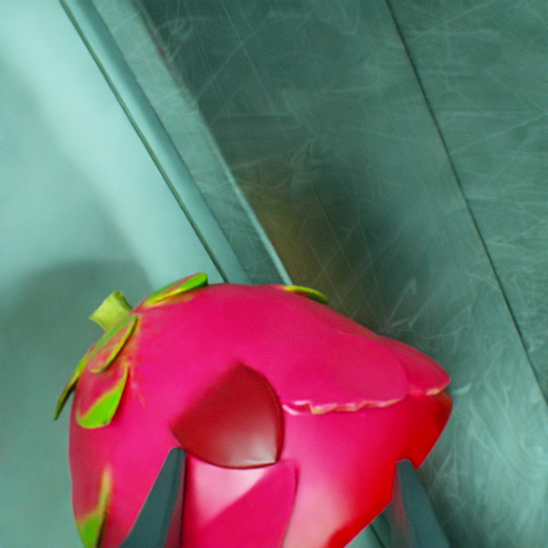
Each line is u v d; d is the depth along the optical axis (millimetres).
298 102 423
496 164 525
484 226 558
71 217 362
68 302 359
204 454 210
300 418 215
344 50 453
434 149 521
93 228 370
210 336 226
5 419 336
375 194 472
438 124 523
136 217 388
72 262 361
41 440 348
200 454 210
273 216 407
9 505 337
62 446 356
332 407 213
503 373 584
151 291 394
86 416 224
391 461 217
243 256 416
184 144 385
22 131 345
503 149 517
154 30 354
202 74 374
